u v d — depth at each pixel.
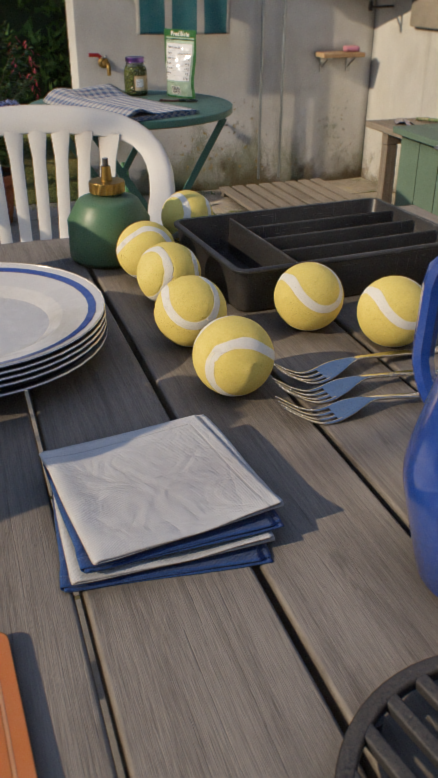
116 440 0.545
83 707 0.373
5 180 3.472
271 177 4.301
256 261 0.894
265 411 0.624
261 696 0.379
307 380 0.666
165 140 4.018
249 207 3.768
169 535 0.452
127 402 0.636
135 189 2.187
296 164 4.314
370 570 0.459
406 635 0.414
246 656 0.401
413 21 3.706
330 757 0.350
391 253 0.829
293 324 0.745
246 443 0.582
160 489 0.494
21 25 6.403
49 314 0.719
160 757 0.349
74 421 0.609
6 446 0.577
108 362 0.701
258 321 0.784
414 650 0.405
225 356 0.605
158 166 1.646
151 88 3.877
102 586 0.444
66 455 0.527
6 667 0.387
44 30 6.451
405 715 0.349
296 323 0.741
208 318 0.694
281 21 3.934
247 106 4.076
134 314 0.799
